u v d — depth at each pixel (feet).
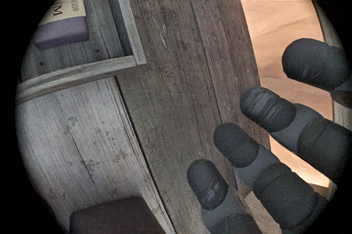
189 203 0.801
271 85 1.346
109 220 0.458
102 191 0.568
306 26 0.943
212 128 0.881
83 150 0.534
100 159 0.566
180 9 0.751
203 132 0.845
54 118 0.481
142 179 0.659
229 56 0.949
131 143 0.632
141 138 0.656
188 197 0.797
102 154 0.571
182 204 0.776
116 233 0.402
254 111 0.169
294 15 1.006
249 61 1.065
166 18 0.710
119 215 0.488
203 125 0.844
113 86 0.590
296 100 1.244
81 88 0.528
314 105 1.124
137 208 0.541
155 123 0.690
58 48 0.457
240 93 1.011
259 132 1.146
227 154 0.195
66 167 0.500
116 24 0.561
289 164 1.452
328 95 1.018
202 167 0.188
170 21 0.722
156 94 0.691
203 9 0.831
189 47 0.785
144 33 0.654
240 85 1.010
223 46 0.919
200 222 0.847
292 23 1.023
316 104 1.111
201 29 0.824
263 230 0.778
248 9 1.245
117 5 0.486
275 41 1.174
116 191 0.598
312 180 1.304
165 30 0.709
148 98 0.671
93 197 0.548
